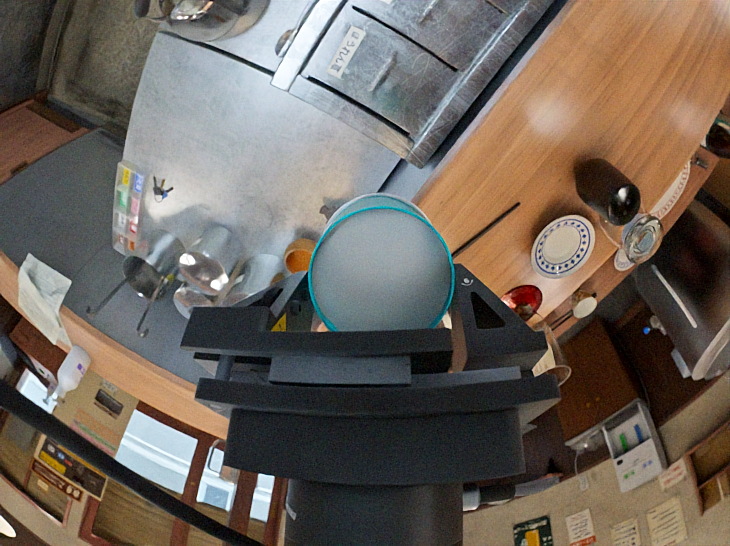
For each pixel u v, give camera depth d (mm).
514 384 71
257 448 70
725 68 145
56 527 801
